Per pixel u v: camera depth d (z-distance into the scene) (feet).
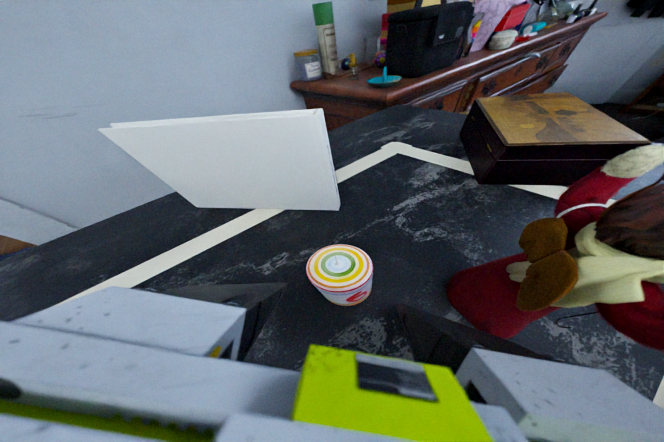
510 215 0.799
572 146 0.721
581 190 0.337
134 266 0.832
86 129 1.804
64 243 0.980
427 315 0.346
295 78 2.555
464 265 0.676
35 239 2.049
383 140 1.344
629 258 0.232
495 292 0.446
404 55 1.882
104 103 1.766
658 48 5.579
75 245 0.961
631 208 0.222
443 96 2.382
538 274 0.312
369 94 1.888
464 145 1.171
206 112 2.242
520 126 0.828
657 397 0.426
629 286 0.226
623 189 0.827
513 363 0.194
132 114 1.912
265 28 2.067
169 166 0.793
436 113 1.550
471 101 2.756
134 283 0.773
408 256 0.723
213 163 0.747
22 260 0.930
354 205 0.939
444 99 2.436
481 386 0.185
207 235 0.908
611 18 5.336
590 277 0.253
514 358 0.202
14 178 1.747
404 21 1.698
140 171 2.243
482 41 2.568
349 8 2.394
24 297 0.785
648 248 0.221
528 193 0.870
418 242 0.759
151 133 0.656
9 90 1.462
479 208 0.842
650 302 0.228
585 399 0.165
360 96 1.963
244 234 0.888
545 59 3.286
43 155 1.757
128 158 2.108
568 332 0.520
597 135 0.723
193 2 1.688
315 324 0.600
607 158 0.741
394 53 1.921
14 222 1.879
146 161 0.783
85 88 1.654
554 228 0.313
